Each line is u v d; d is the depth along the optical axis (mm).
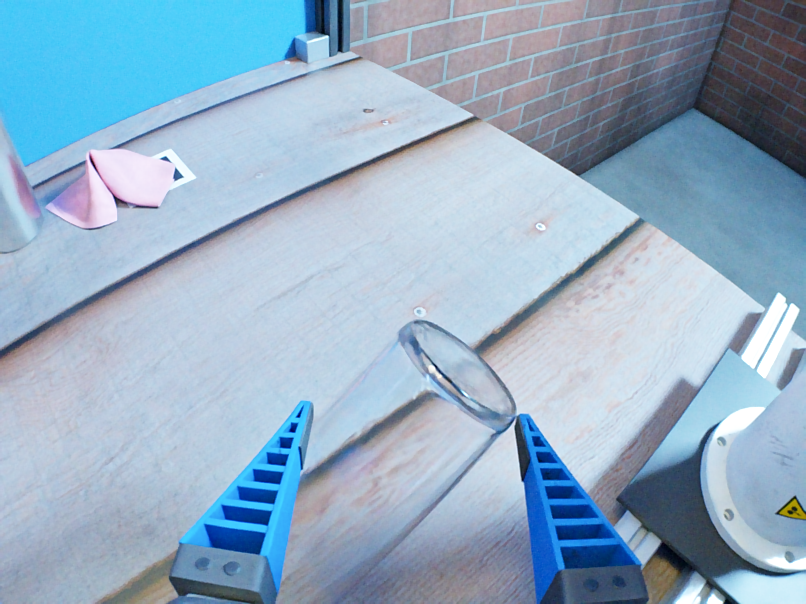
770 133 2250
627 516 302
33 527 292
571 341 428
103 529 300
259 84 698
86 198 516
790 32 1914
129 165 521
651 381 405
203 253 472
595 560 152
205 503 322
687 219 1846
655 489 306
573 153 1800
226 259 468
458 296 454
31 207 460
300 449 185
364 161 578
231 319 424
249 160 572
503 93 1288
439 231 507
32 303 421
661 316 452
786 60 1993
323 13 729
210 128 617
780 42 1972
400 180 558
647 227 535
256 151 584
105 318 416
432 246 493
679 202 1915
